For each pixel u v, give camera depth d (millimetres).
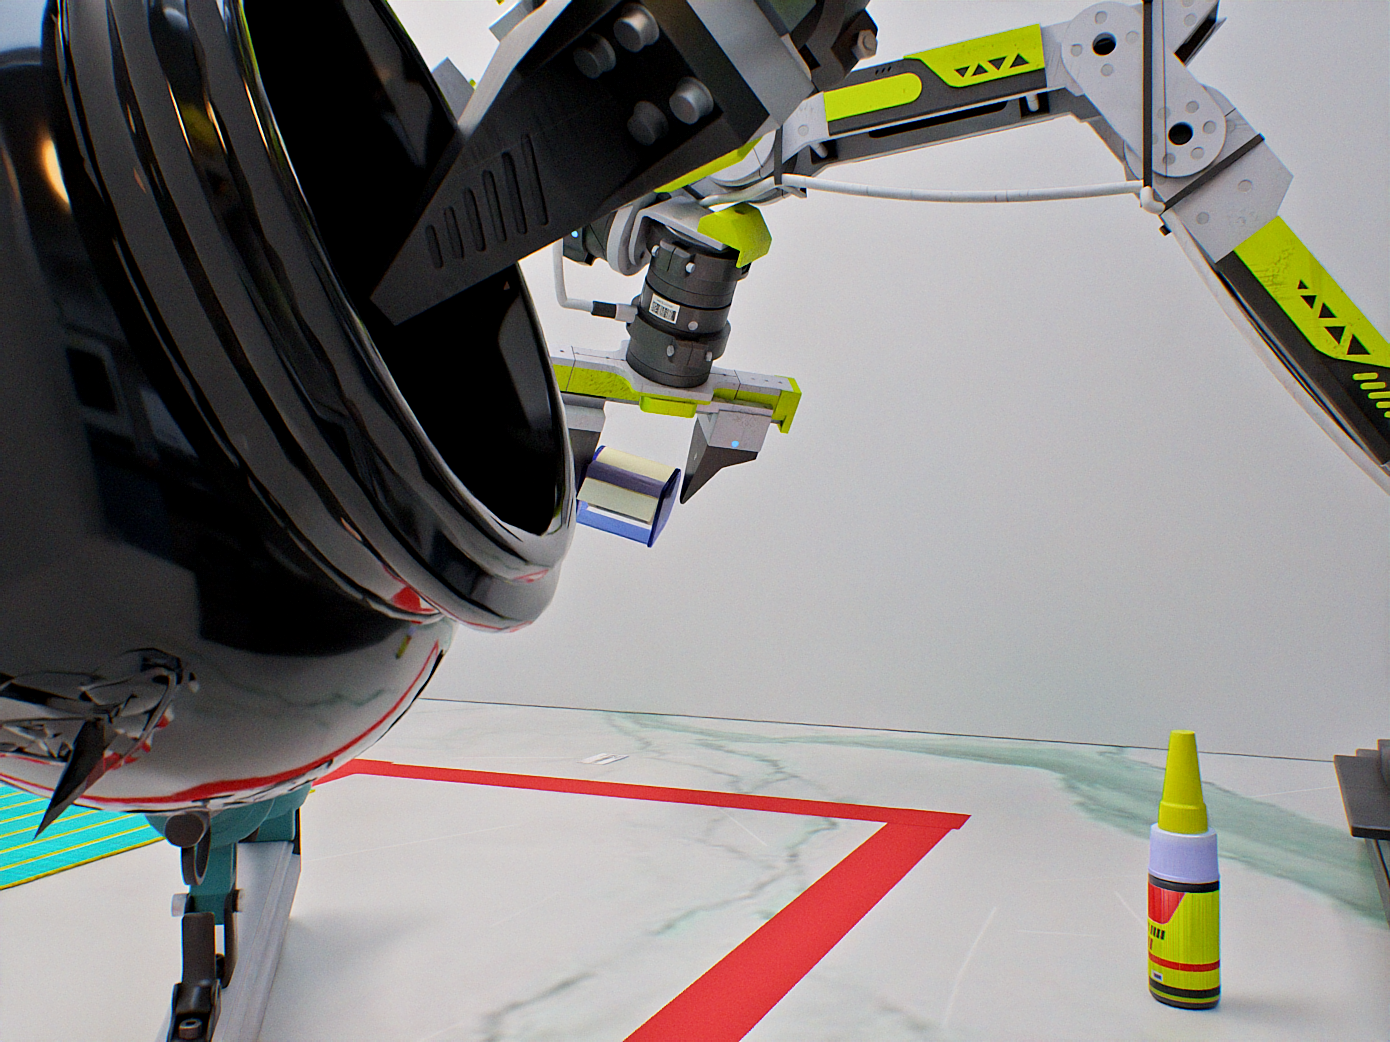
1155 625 1056
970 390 1111
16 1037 502
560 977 556
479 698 1312
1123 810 851
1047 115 770
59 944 605
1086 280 1072
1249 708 1030
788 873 708
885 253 1138
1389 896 619
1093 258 1069
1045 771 972
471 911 646
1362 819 638
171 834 428
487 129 215
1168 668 1053
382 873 713
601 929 617
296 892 680
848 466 1155
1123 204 1060
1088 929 617
